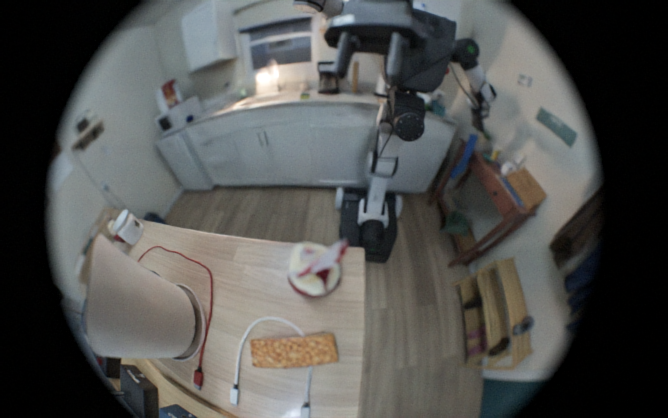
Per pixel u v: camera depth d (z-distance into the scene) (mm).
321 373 146
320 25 777
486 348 472
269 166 1393
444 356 630
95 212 459
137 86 582
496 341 415
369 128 1050
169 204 1516
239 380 126
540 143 327
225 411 82
